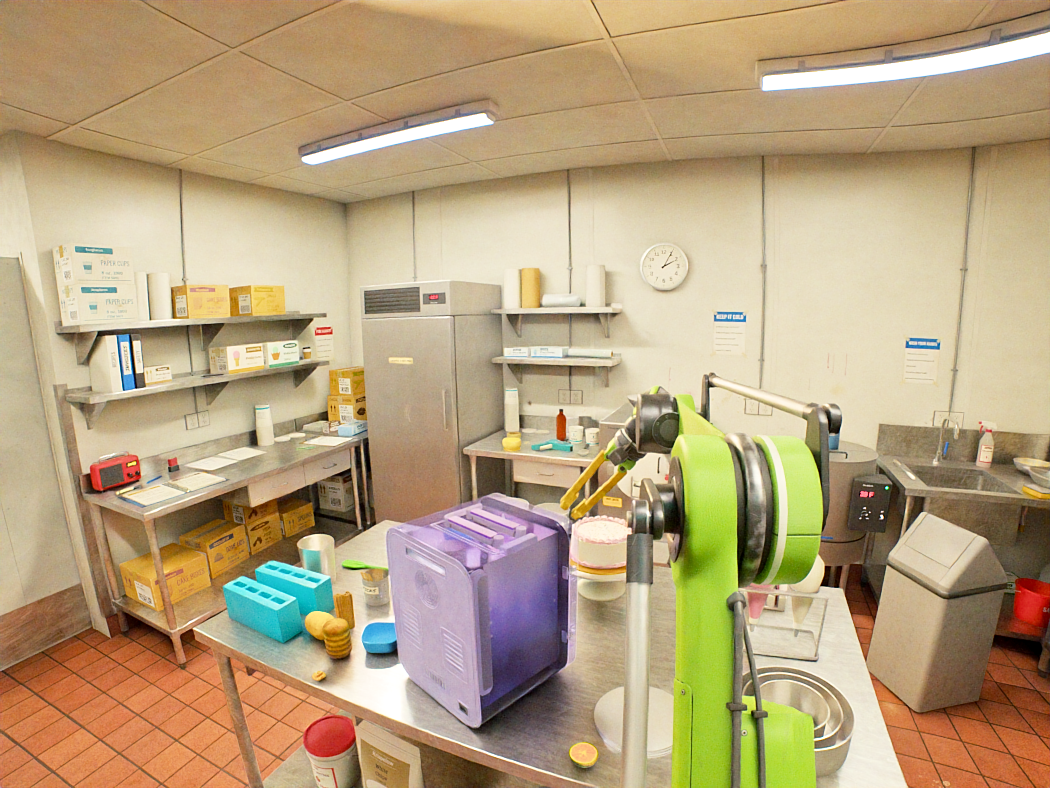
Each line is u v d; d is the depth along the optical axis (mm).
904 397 2857
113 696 2144
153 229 2703
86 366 2431
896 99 1968
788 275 3017
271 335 3637
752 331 3170
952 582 1849
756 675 305
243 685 2295
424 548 1013
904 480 2453
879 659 2200
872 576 2898
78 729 1951
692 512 347
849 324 2921
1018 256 2476
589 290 3393
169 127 2172
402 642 1157
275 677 1186
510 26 1571
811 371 3064
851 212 2793
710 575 347
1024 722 1907
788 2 1370
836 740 884
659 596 1525
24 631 2355
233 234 3234
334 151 2591
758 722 294
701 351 3323
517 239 3684
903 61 1556
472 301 3405
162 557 2694
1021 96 1907
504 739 980
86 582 2579
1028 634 2227
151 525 2214
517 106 2301
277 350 3423
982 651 1950
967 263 2583
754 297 3126
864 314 2873
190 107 1990
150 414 2798
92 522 2493
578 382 3700
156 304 2659
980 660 1959
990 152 2441
